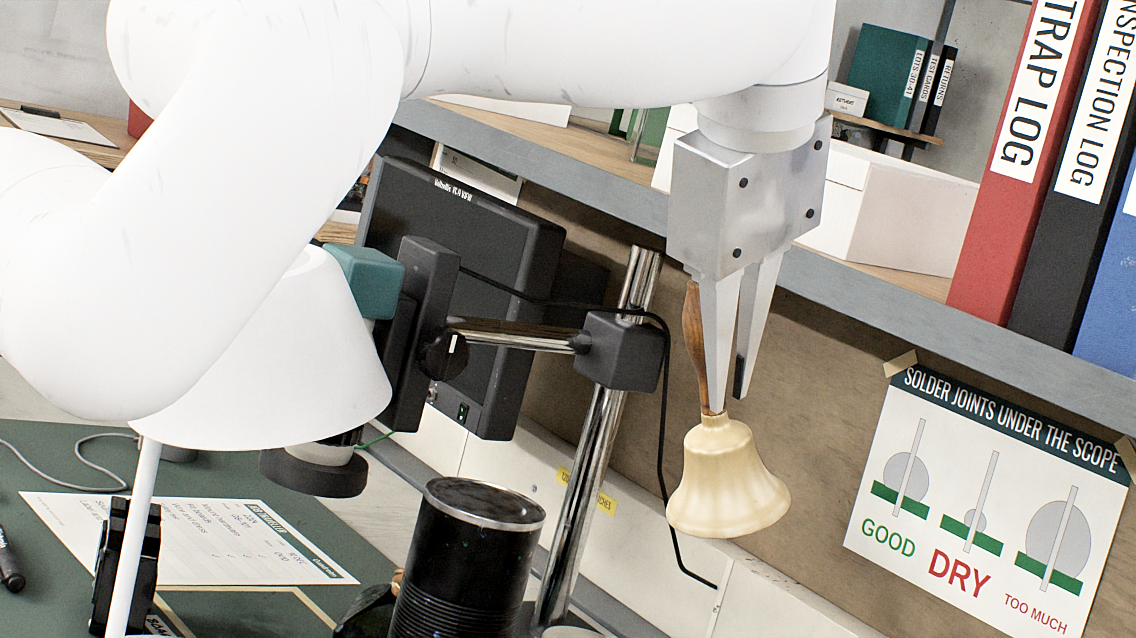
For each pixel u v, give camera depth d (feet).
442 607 4.314
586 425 5.194
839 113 17.211
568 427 6.425
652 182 4.909
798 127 3.038
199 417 3.796
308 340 3.848
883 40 17.718
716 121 3.047
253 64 2.011
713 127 3.080
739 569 5.469
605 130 6.785
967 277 3.871
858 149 4.928
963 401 4.980
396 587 4.929
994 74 18.243
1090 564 4.573
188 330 2.037
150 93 2.192
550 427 6.510
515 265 5.664
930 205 4.481
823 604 5.276
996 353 3.728
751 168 3.079
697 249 3.164
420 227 6.139
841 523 5.310
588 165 4.931
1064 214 3.677
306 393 3.832
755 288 3.361
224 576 5.160
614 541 5.964
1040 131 3.748
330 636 4.943
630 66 2.500
